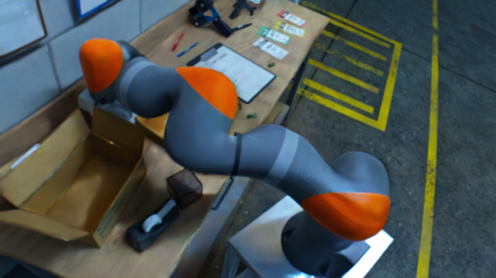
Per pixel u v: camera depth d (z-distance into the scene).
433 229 2.193
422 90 3.483
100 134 0.833
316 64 3.211
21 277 1.001
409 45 4.150
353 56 3.533
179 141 0.635
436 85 3.651
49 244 0.663
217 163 0.661
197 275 1.478
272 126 0.747
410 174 2.534
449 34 4.863
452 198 2.471
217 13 1.515
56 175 0.709
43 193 0.677
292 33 1.756
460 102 3.557
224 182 0.995
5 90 0.689
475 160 2.905
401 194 2.355
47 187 0.685
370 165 0.797
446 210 2.361
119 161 0.890
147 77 0.705
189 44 1.420
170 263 0.743
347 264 0.886
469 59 4.457
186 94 0.667
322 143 2.491
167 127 0.646
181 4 1.436
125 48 0.851
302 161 0.716
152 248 0.753
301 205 0.735
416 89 3.460
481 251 2.149
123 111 0.903
